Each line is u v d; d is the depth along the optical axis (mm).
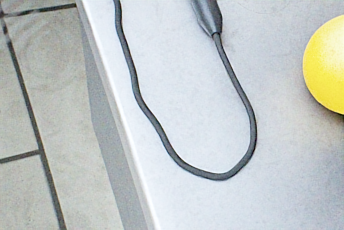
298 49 574
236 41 562
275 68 561
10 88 1313
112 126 834
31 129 1293
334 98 515
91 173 1289
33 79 1330
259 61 560
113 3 547
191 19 559
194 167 506
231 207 507
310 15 590
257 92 549
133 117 515
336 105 521
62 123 1311
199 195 504
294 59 569
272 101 549
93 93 973
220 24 546
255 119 533
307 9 591
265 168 525
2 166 1255
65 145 1297
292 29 580
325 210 524
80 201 1265
